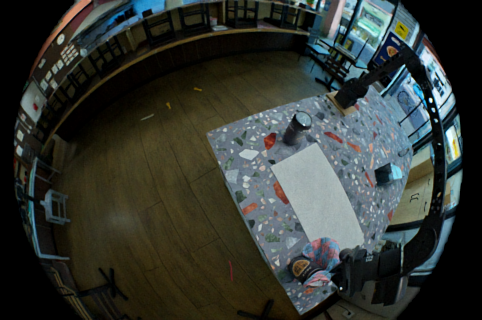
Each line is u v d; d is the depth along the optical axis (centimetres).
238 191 40.3
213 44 175.8
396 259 6.9
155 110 155.7
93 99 133.3
